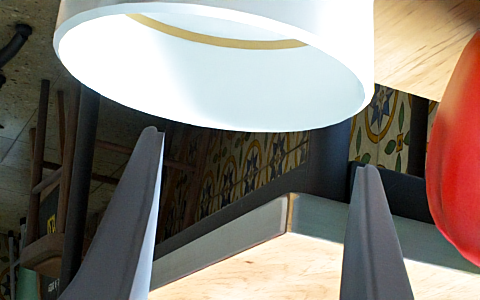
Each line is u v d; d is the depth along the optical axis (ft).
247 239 2.917
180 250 3.489
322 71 1.037
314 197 2.720
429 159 1.425
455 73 1.401
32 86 11.577
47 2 9.451
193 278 3.421
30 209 11.030
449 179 1.329
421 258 2.787
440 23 1.453
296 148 9.498
